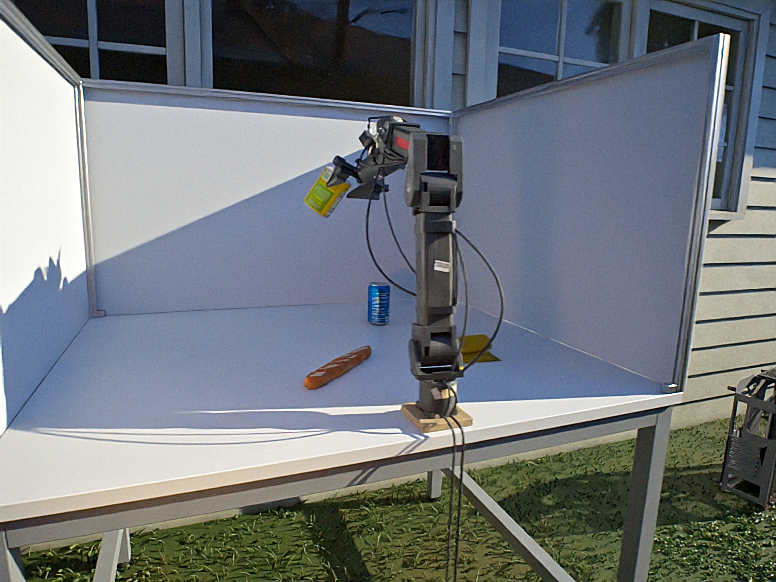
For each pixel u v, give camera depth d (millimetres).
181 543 1702
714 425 2723
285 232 1637
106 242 1449
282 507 1916
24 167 905
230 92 1485
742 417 2832
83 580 1506
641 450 1024
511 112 1473
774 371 2106
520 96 1398
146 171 1456
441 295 821
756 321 2779
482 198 1640
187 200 1511
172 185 1489
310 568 1607
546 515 1912
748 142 2466
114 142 1413
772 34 2447
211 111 1493
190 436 759
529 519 1886
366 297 1782
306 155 1619
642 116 1049
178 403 877
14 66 863
